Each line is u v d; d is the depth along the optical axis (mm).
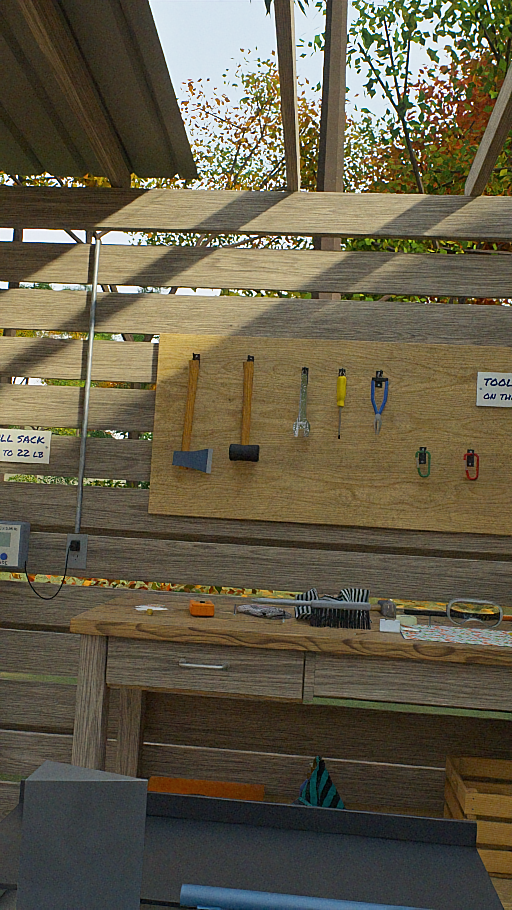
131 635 1903
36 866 707
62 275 2598
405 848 951
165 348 2534
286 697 1893
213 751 2459
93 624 1913
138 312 2567
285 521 2466
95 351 2572
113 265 2585
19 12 1908
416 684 1871
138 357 2558
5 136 2469
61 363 2580
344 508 2452
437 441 2439
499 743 2385
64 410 2569
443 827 972
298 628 1965
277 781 2436
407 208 2467
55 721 2508
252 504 2478
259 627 1945
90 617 1947
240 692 1902
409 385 2458
